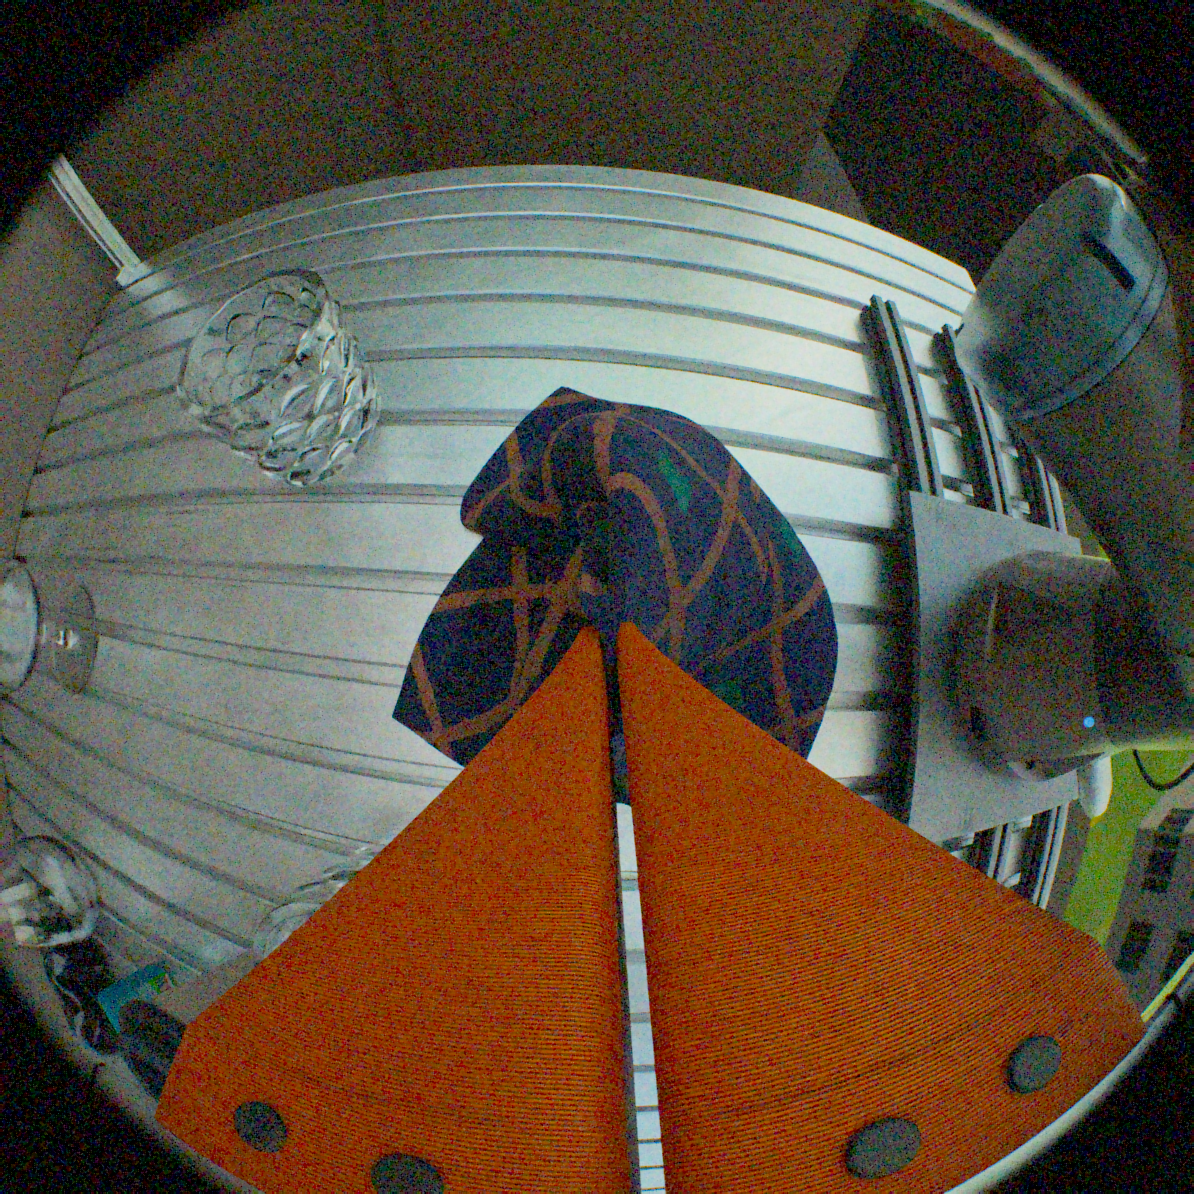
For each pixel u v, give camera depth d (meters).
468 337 0.247
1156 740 0.094
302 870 0.196
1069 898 4.997
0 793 0.150
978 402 0.248
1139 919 3.077
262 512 0.225
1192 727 0.072
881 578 0.239
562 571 0.180
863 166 7.234
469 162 1.045
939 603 0.211
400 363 0.243
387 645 0.218
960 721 0.202
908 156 6.211
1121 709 0.112
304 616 0.218
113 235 0.194
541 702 0.068
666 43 0.597
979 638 0.191
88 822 0.179
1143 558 0.071
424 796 0.208
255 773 0.202
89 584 0.208
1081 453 0.072
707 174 1.066
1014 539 0.222
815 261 0.278
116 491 0.220
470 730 0.212
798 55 0.548
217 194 0.409
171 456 0.226
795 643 0.207
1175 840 3.146
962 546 0.217
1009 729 0.171
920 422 0.238
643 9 0.483
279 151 0.489
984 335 0.081
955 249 7.103
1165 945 2.047
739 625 0.180
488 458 0.236
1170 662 0.080
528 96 0.802
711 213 0.279
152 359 0.238
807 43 0.496
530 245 0.263
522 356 0.260
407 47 0.551
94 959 0.144
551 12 0.498
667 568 0.117
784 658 0.207
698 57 0.632
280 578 0.231
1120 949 3.099
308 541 0.224
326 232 0.262
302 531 0.224
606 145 0.992
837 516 0.242
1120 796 4.952
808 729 0.210
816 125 0.780
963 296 0.291
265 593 0.218
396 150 0.906
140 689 0.202
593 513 0.144
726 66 0.647
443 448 0.235
